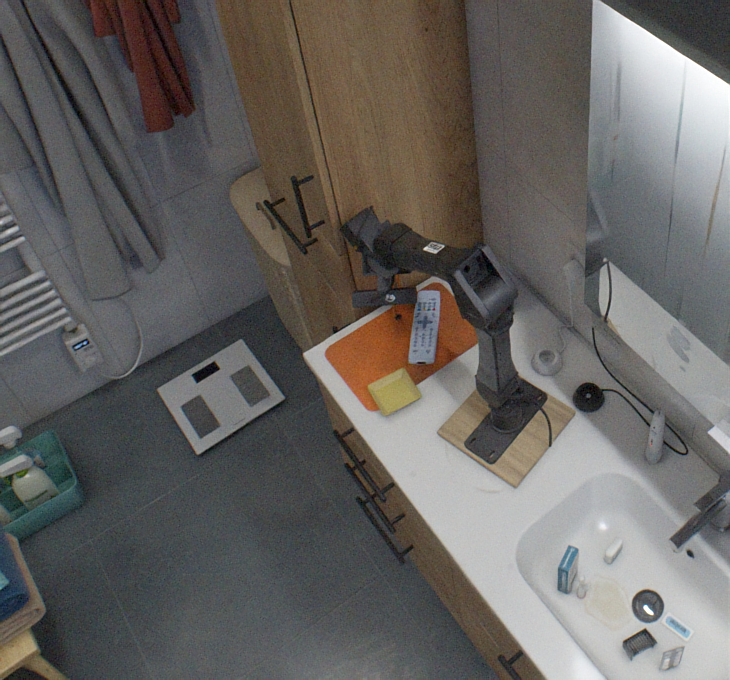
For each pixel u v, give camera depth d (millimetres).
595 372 1877
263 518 2435
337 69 1581
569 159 1653
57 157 2141
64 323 2408
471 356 1894
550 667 1425
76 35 2024
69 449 2552
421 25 1666
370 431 1745
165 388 2707
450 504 1637
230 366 2784
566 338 1941
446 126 1855
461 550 1571
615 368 1880
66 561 2296
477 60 1774
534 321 1973
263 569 2325
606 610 1605
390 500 1896
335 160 1688
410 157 1828
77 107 2209
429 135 1834
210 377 2748
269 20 1515
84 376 2659
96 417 2640
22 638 1875
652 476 1699
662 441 1671
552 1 1472
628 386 1850
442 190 1951
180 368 2796
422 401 1804
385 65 1655
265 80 1704
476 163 1985
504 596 1511
